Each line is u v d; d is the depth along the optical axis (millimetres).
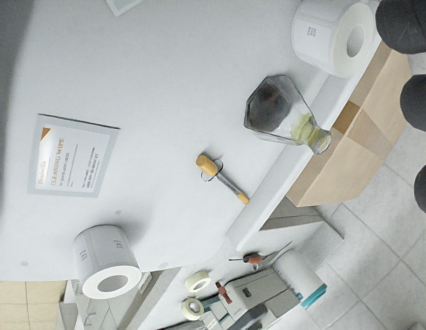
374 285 672
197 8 123
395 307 596
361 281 709
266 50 167
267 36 160
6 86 92
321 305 795
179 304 564
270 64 177
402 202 654
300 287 689
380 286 655
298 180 404
